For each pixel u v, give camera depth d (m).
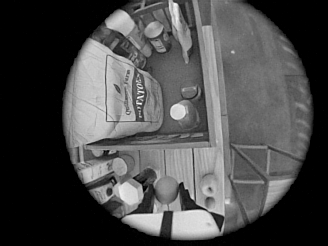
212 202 0.364
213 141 0.193
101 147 0.236
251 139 1.135
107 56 0.217
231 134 1.177
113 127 0.220
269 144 1.096
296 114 1.063
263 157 1.097
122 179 0.478
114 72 0.226
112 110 0.212
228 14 1.280
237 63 1.219
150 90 0.354
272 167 1.069
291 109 1.078
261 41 1.182
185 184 0.425
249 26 1.220
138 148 0.218
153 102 0.361
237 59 1.222
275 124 1.099
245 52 1.210
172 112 0.209
